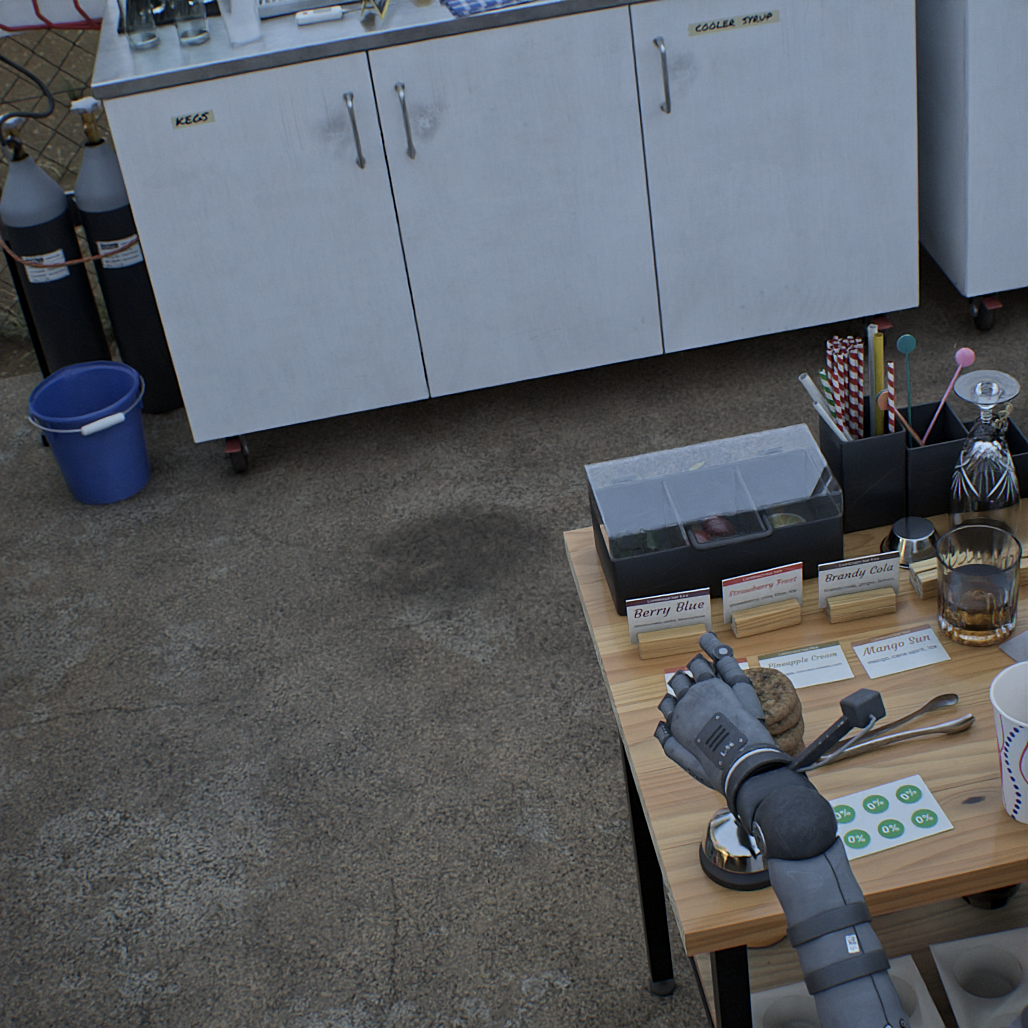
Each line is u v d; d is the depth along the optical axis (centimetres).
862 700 132.2
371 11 318.1
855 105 331.1
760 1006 193.7
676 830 160.4
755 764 134.9
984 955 197.0
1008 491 183.9
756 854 152.0
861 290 353.8
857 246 348.1
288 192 323.4
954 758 163.2
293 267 331.9
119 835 279.1
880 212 344.6
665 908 229.8
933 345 370.8
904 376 362.1
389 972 249.1
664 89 319.5
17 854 278.2
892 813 158.4
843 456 188.1
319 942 255.4
